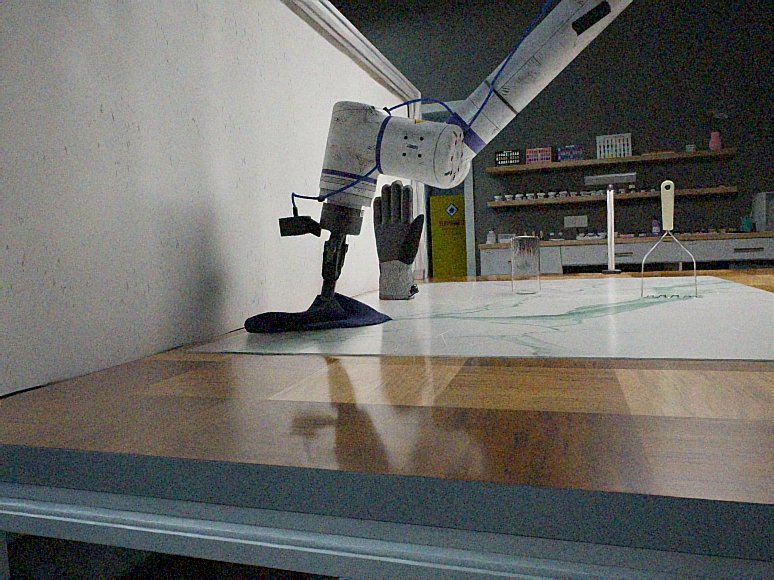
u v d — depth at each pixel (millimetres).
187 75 919
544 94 4397
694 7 4072
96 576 946
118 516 448
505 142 4506
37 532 460
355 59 1669
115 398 576
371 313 1092
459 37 4536
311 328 963
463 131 973
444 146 907
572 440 400
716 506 303
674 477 332
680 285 1459
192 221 922
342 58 1564
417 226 1381
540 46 977
